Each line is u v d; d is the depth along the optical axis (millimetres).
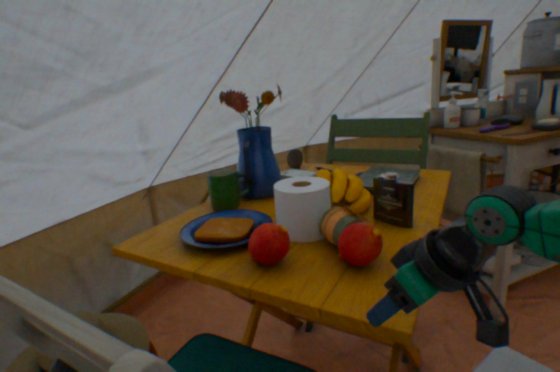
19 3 471
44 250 1196
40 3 492
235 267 583
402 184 660
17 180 798
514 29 1862
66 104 699
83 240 1333
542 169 1881
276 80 1367
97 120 823
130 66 745
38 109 657
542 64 1540
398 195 671
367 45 1534
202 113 1323
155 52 769
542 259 1541
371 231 521
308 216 640
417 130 1296
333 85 1706
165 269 621
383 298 345
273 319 1475
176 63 870
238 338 1377
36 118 672
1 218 906
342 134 1447
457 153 1333
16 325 458
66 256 1272
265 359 652
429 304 1482
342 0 1143
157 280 1717
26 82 586
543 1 1700
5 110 604
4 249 1075
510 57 2052
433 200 816
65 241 1267
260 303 1070
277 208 672
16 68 551
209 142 1554
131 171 1294
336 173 804
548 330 1268
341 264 564
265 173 917
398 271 311
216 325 1466
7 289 303
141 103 905
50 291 1225
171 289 1769
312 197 632
